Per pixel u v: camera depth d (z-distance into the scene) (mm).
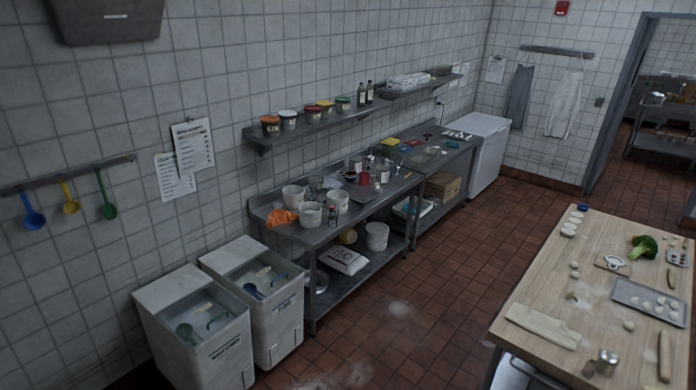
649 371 1717
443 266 3706
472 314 3171
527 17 4681
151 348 2410
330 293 3048
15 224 1722
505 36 4905
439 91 4507
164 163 2169
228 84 2324
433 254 3868
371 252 3531
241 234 2806
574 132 4797
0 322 1801
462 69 4792
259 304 2232
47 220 1814
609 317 1996
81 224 1936
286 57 2598
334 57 2958
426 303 3266
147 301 2182
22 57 1557
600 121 4585
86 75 1747
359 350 2826
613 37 4236
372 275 3561
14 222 1717
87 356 2190
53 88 1669
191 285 2307
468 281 3527
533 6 4602
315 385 2570
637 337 1885
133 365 2451
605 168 5889
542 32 4638
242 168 2615
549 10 4517
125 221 2106
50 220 1824
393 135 4021
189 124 2193
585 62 4475
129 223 2128
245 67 2377
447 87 4636
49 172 1758
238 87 2384
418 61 3928
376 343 2886
